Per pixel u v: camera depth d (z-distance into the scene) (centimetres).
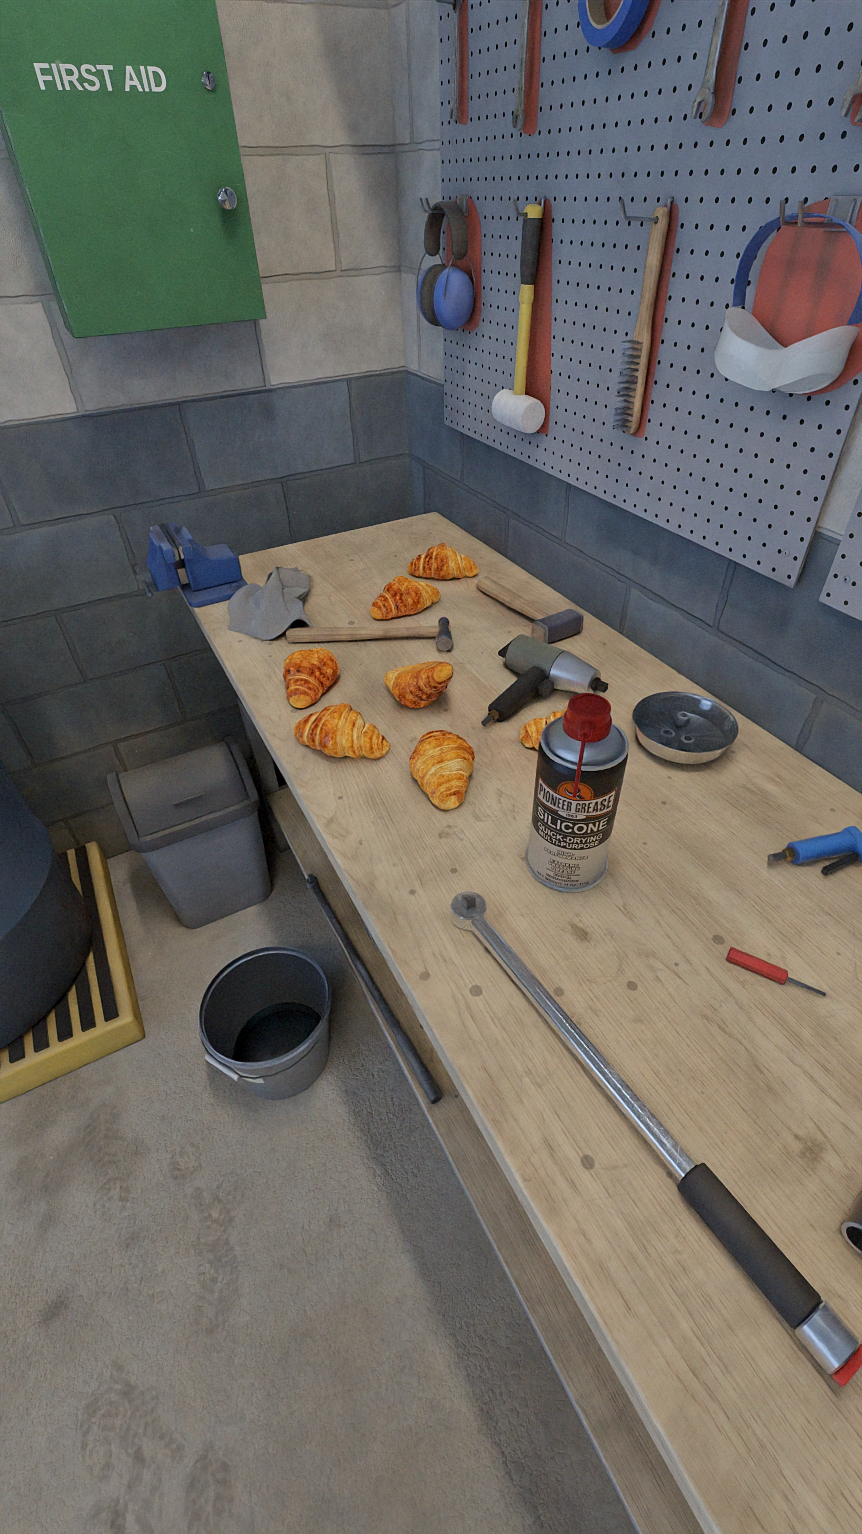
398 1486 106.2
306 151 133.0
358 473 175.3
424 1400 113.6
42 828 159.3
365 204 142.6
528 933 76.9
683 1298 51.6
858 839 83.2
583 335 107.3
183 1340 120.3
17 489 142.2
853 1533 42.6
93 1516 104.6
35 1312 123.8
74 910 163.3
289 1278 126.7
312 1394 114.5
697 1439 45.9
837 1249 53.7
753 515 91.0
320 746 99.2
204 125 112.9
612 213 94.9
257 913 190.4
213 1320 122.3
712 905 79.2
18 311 126.3
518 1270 106.7
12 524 145.3
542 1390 114.2
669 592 112.5
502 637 126.4
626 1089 61.1
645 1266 53.2
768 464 86.6
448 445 159.8
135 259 118.5
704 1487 44.2
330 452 168.8
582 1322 101.7
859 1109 61.7
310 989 158.5
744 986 71.2
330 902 162.1
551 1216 55.9
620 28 80.8
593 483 116.6
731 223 80.5
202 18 105.8
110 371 138.2
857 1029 67.4
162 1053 160.3
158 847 160.3
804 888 80.7
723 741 100.0
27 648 161.2
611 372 104.7
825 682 92.4
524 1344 118.8
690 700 104.6
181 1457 109.2
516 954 72.6
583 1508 104.0
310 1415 112.6
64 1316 123.2
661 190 87.1
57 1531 103.5
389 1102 150.5
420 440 171.1
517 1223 111.5
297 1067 141.8
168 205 116.5
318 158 134.5
